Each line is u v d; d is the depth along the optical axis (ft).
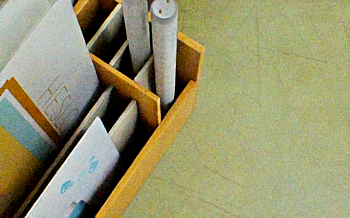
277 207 3.195
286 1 3.504
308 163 3.258
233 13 3.478
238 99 3.345
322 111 3.335
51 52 1.887
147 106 2.488
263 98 3.349
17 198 2.462
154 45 2.080
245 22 3.465
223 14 3.475
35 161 2.395
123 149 2.892
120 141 2.711
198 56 2.408
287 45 3.433
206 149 3.270
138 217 3.170
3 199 2.302
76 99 2.411
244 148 3.275
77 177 2.344
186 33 3.441
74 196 2.463
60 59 1.993
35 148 2.300
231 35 3.442
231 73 3.384
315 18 3.479
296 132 3.302
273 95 3.354
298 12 3.487
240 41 3.434
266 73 3.387
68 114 2.431
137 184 2.940
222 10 3.482
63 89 2.197
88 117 2.495
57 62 1.984
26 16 1.858
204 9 3.481
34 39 1.714
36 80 1.909
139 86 2.327
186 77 2.750
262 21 3.468
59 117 2.347
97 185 2.711
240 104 3.338
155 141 2.655
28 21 1.892
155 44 2.057
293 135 3.297
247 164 3.252
